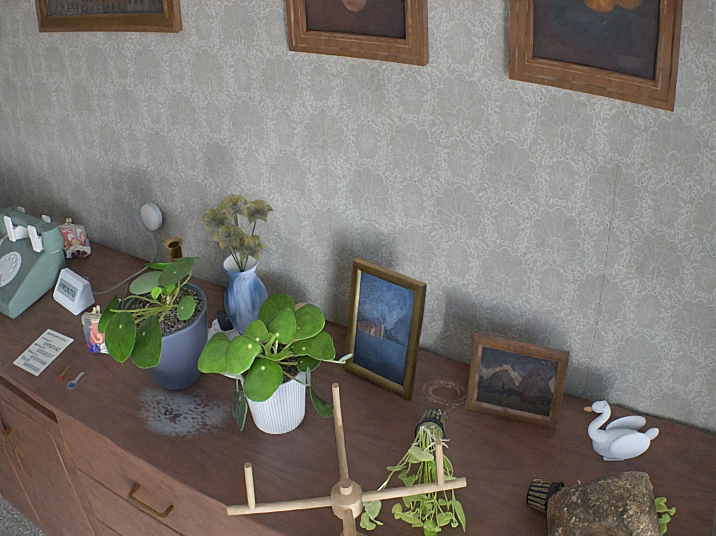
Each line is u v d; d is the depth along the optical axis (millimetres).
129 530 1352
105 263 1644
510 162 1076
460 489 1047
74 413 1213
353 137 1203
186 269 1185
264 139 1304
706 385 1061
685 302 1020
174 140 1428
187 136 1403
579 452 1085
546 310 1164
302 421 1188
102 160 1585
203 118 1358
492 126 1063
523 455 1093
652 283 1038
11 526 2003
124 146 1520
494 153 1083
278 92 1238
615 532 825
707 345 1030
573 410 1166
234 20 1212
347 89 1164
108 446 1169
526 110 1022
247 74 1254
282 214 1368
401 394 1216
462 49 1029
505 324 1220
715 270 969
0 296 1461
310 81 1193
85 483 1362
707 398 1070
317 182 1288
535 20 942
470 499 1029
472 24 1002
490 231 1151
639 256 1031
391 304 1199
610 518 825
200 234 1518
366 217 1268
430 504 984
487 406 1168
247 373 1133
